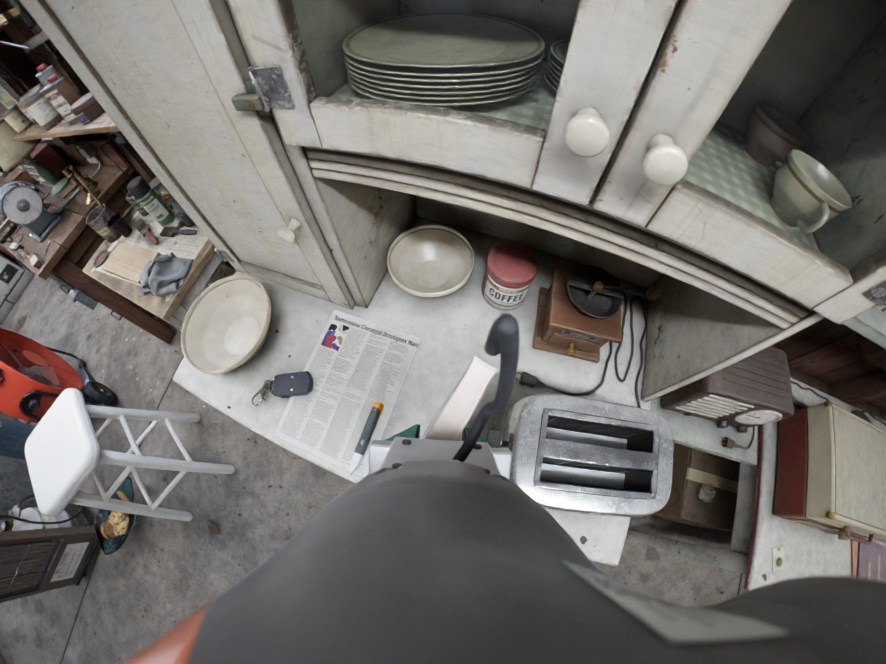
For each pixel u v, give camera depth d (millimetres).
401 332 658
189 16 166
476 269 721
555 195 249
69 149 967
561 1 281
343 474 543
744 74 107
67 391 690
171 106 278
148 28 181
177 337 1592
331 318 674
